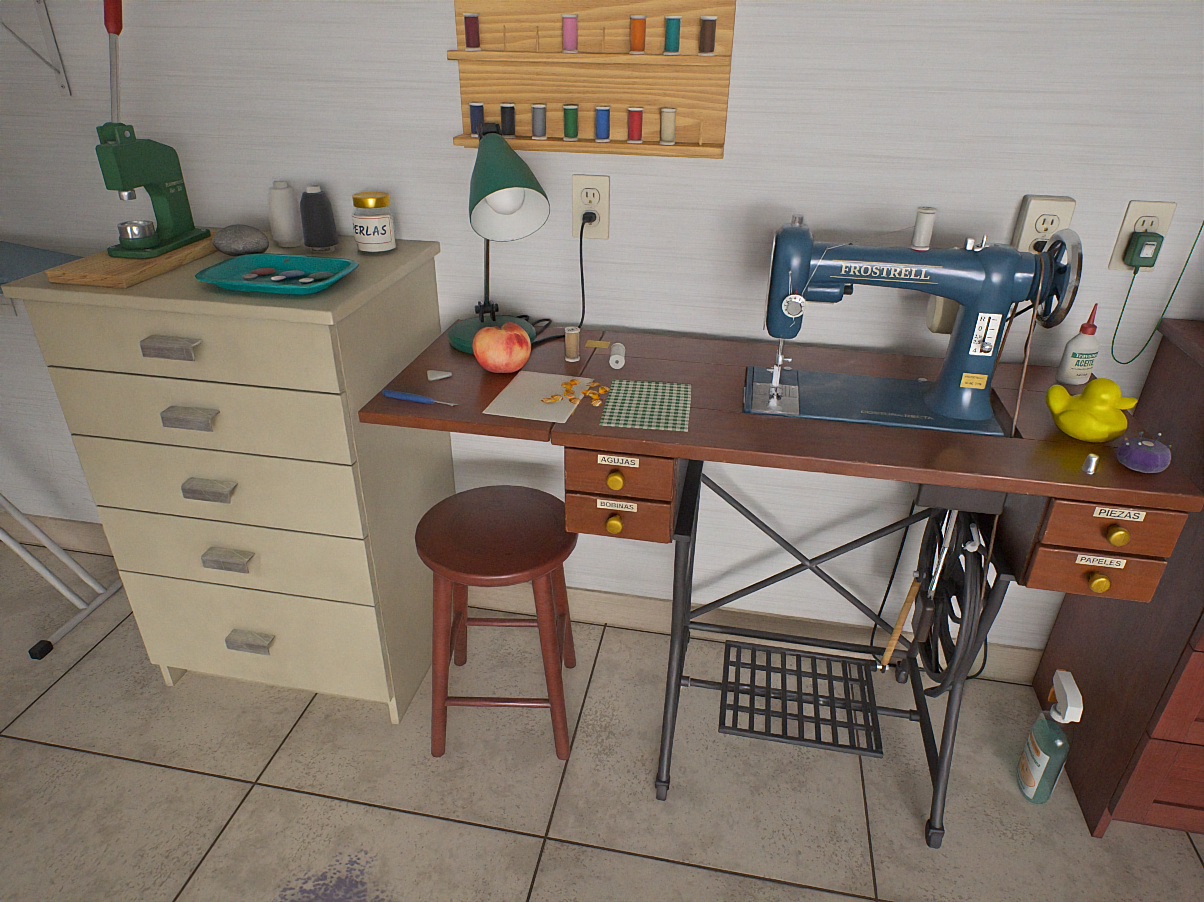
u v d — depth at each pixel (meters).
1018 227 1.306
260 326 1.204
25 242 1.713
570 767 1.527
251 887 1.308
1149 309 1.343
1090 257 1.322
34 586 1.989
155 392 1.304
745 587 1.780
